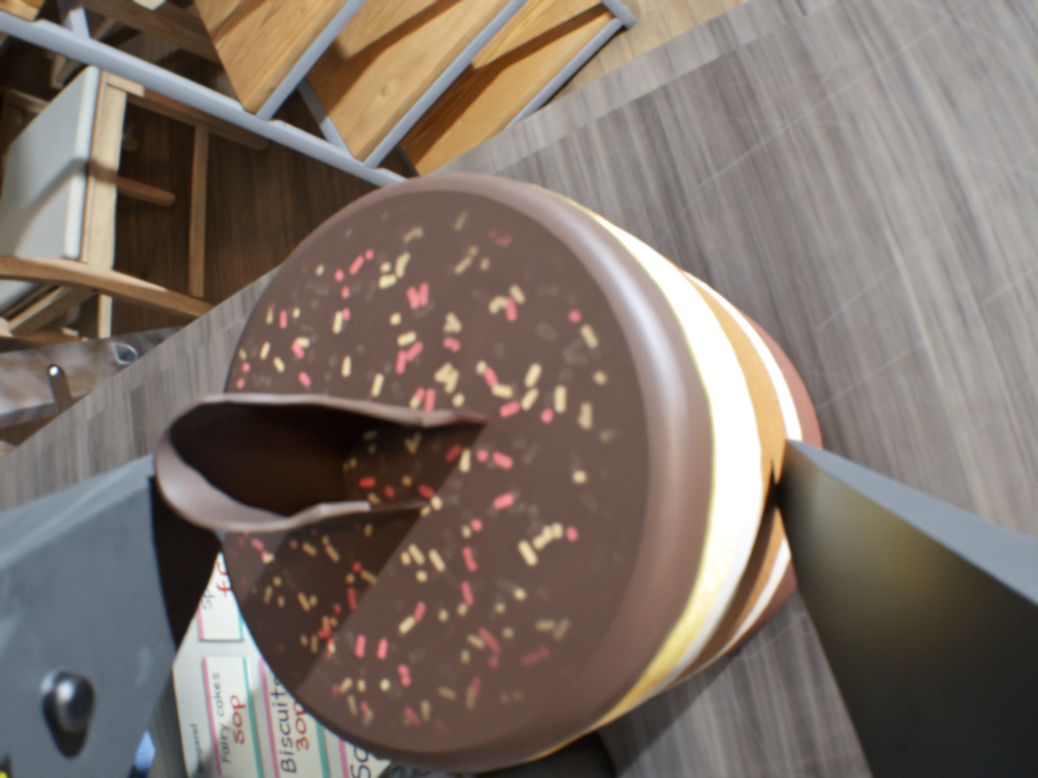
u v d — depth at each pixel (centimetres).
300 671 11.1
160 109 149.1
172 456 8.7
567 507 9.1
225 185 180.7
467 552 9.8
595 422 9.0
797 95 15.7
